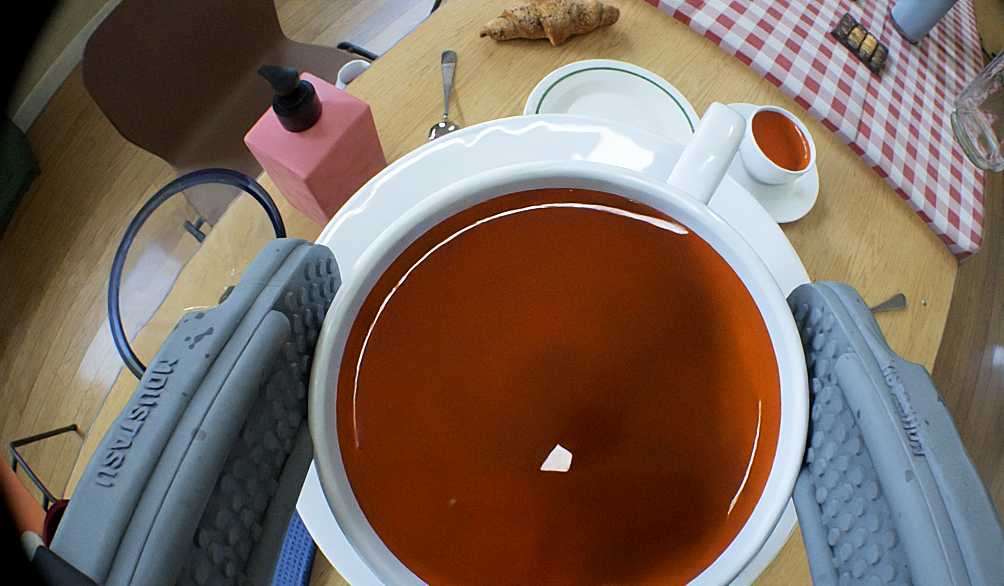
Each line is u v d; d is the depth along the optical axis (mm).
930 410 55
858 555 56
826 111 545
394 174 133
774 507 75
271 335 64
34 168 1111
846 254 516
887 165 539
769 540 118
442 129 483
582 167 83
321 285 85
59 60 1172
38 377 1004
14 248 1083
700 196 88
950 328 1331
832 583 58
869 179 549
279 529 64
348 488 81
